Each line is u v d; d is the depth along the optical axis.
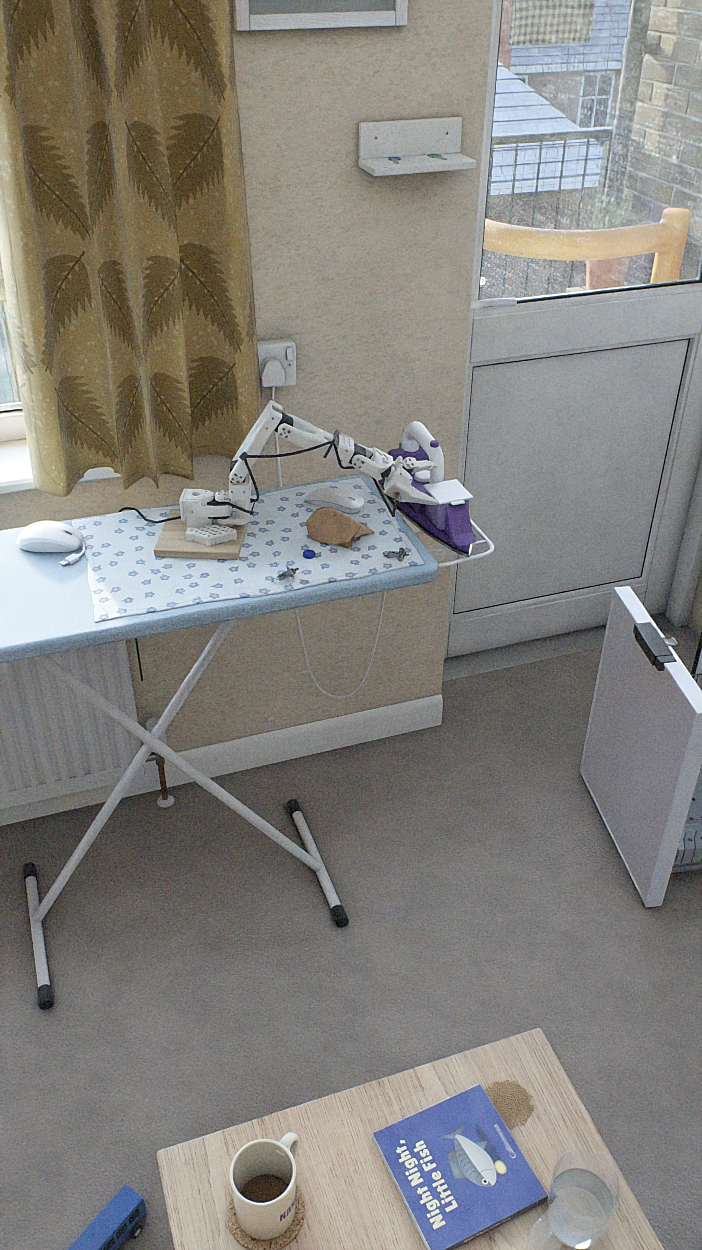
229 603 1.666
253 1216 1.248
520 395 2.582
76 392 1.913
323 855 2.388
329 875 2.340
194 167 1.755
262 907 2.266
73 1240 1.705
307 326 2.027
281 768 2.625
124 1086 1.925
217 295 1.872
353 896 2.291
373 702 2.657
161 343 1.863
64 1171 1.797
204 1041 2.001
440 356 2.160
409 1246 1.287
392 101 1.842
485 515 2.759
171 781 2.560
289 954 2.166
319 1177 1.356
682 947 2.183
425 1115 1.411
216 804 2.521
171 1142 1.839
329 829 2.455
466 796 2.546
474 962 2.151
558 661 2.994
